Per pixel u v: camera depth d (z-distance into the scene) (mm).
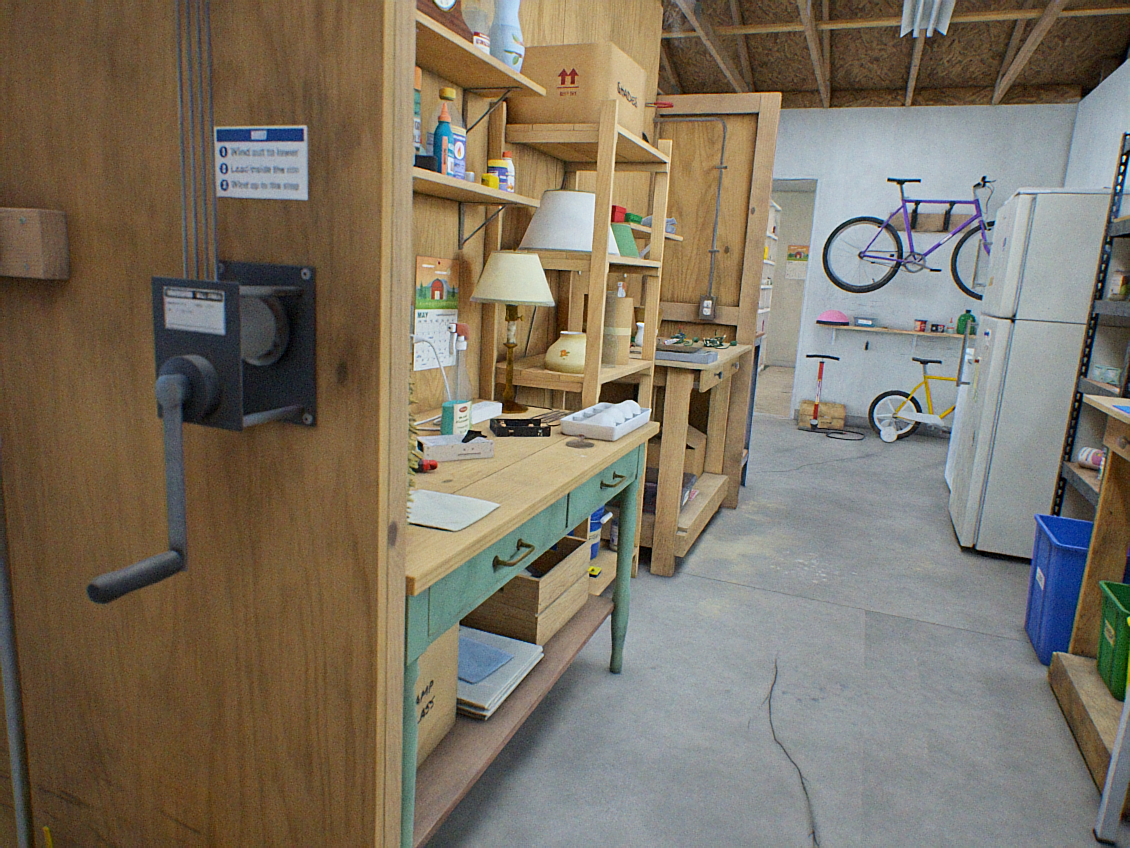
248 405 935
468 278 2224
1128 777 1615
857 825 1668
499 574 1317
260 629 995
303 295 878
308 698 983
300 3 822
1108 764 1783
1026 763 1928
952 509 3837
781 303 10679
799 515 3888
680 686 2191
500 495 1367
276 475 942
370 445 882
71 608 1132
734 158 3689
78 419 1060
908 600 2901
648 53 3535
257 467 952
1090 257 3088
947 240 5704
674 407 2869
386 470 896
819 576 3086
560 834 1588
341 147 832
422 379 2058
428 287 2023
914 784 1819
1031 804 1772
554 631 1984
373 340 857
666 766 1829
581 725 1974
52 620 1154
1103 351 3123
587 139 2136
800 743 1954
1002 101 5693
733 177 3704
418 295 1983
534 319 2703
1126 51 5034
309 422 902
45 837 1195
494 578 1299
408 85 842
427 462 1478
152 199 945
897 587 3022
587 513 1745
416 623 1067
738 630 2565
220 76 877
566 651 1899
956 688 2274
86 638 1130
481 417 2005
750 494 4217
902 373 6248
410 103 849
